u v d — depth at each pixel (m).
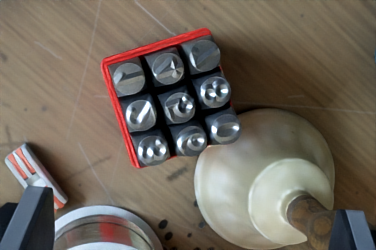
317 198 0.319
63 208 0.363
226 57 0.364
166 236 0.372
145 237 0.354
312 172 0.321
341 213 0.181
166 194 0.370
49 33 0.349
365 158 0.385
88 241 0.318
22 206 0.175
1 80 0.348
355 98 0.379
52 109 0.354
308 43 0.370
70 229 0.345
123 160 0.364
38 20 0.347
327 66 0.373
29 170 0.343
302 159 0.324
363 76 0.377
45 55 0.350
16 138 0.354
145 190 0.368
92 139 0.360
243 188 0.331
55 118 0.355
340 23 0.371
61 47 0.350
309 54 0.371
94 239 0.319
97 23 0.351
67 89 0.354
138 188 0.367
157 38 0.357
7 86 0.349
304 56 0.371
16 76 0.349
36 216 0.171
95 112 0.358
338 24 0.371
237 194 0.338
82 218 0.357
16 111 0.352
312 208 0.285
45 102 0.353
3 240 0.162
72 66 0.353
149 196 0.369
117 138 0.362
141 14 0.354
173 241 0.374
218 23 0.361
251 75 0.368
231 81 0.367
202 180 0.363
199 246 0.377
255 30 0.365
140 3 0.353
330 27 0.371
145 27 0.355
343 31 0.372
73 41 0.351
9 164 0.343
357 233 0.174
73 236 0.332
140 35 0.356
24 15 0.345
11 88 0.350
